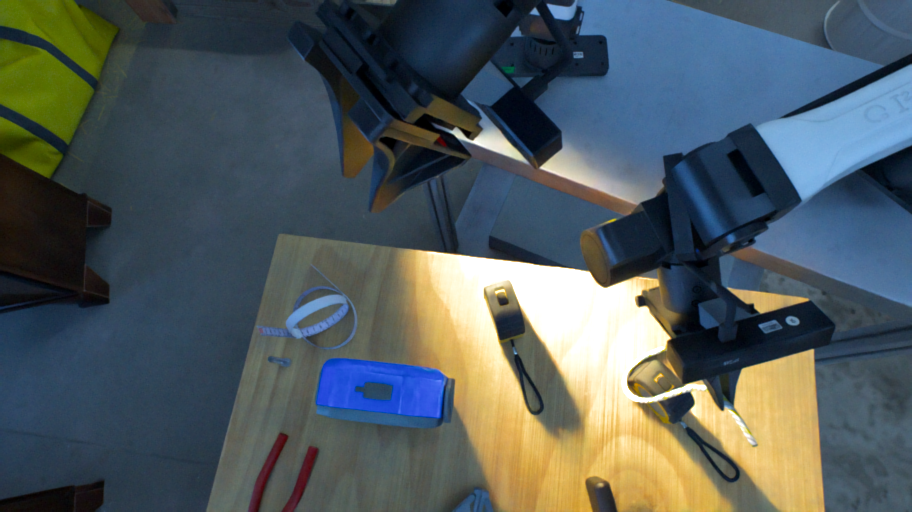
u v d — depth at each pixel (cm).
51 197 146.3
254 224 167.6
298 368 67.4
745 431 46.4
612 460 62.2
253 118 180.1
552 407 64.4
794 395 63.5
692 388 53.7
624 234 43.0
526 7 25.2
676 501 60.5
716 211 38.2
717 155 38.5
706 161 38.8
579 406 64.3
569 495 61.2
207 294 160.9
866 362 145.5
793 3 184.4
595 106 76.9
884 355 82.6
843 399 142.8
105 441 148.6
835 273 67.4
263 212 168.7
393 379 50.9
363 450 63.9
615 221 43.3
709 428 62.8
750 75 77.3
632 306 67.9
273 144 176.5
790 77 76.8
